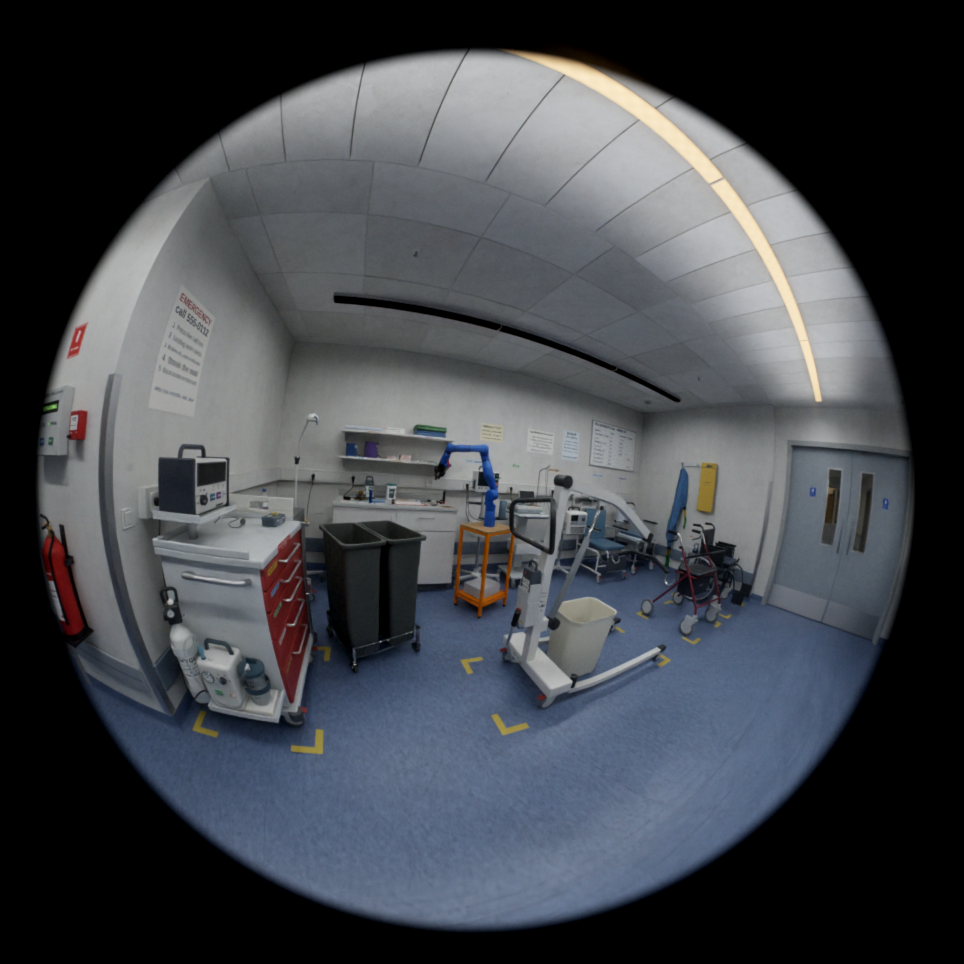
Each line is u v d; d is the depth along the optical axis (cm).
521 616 145.6
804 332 80.4
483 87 23.8
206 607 72.6
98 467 38.2
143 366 52.9
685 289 115.6
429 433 292.2
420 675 156.2
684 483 357.0
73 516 30.5
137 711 38.1
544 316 197.6
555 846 44.9
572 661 153.4
